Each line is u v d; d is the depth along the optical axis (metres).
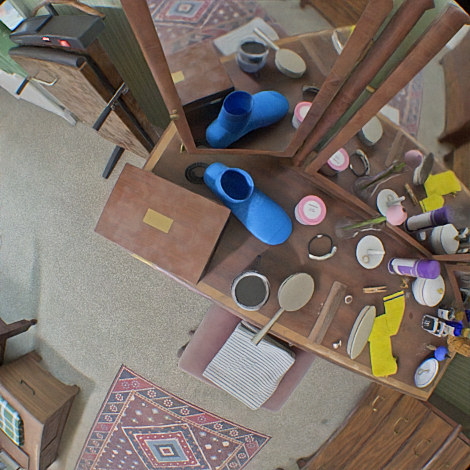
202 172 0.621
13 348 1.352
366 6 0.138
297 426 1.339
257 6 0.166
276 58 0.242
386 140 0.326
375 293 0.611
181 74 0.277
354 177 0.477
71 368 1.351
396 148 0.326
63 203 1.384
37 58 0.415
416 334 0.607
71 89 0.569
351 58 0.216
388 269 0.613
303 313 0.610
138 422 1.335
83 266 1.372
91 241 1.376
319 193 0.619
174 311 1.364
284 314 0.610
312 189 0.620
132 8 0.155
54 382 1.232
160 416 1.336
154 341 1.359
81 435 1.332
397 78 0.212
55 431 1.123
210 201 0.498
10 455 0.812
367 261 0.609
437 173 0.307
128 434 1.331
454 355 1.146
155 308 1.365
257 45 0.223
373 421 1.031
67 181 1.388
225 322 0.915
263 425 1.340
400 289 0.611
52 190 1.387
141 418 1.336
